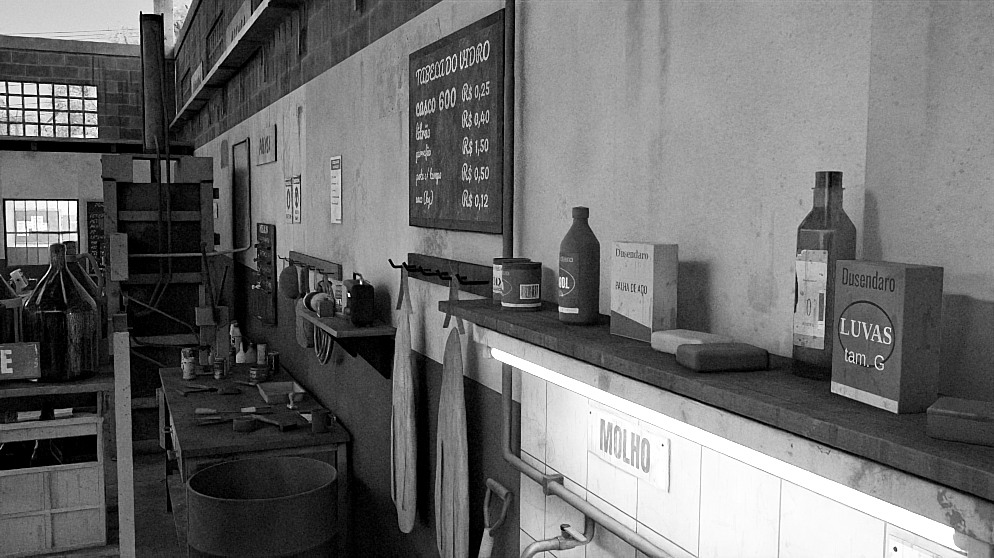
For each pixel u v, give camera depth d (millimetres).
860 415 973
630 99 1735
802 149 1306
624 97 1755
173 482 5223
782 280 1353
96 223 10842
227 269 8080
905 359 973
